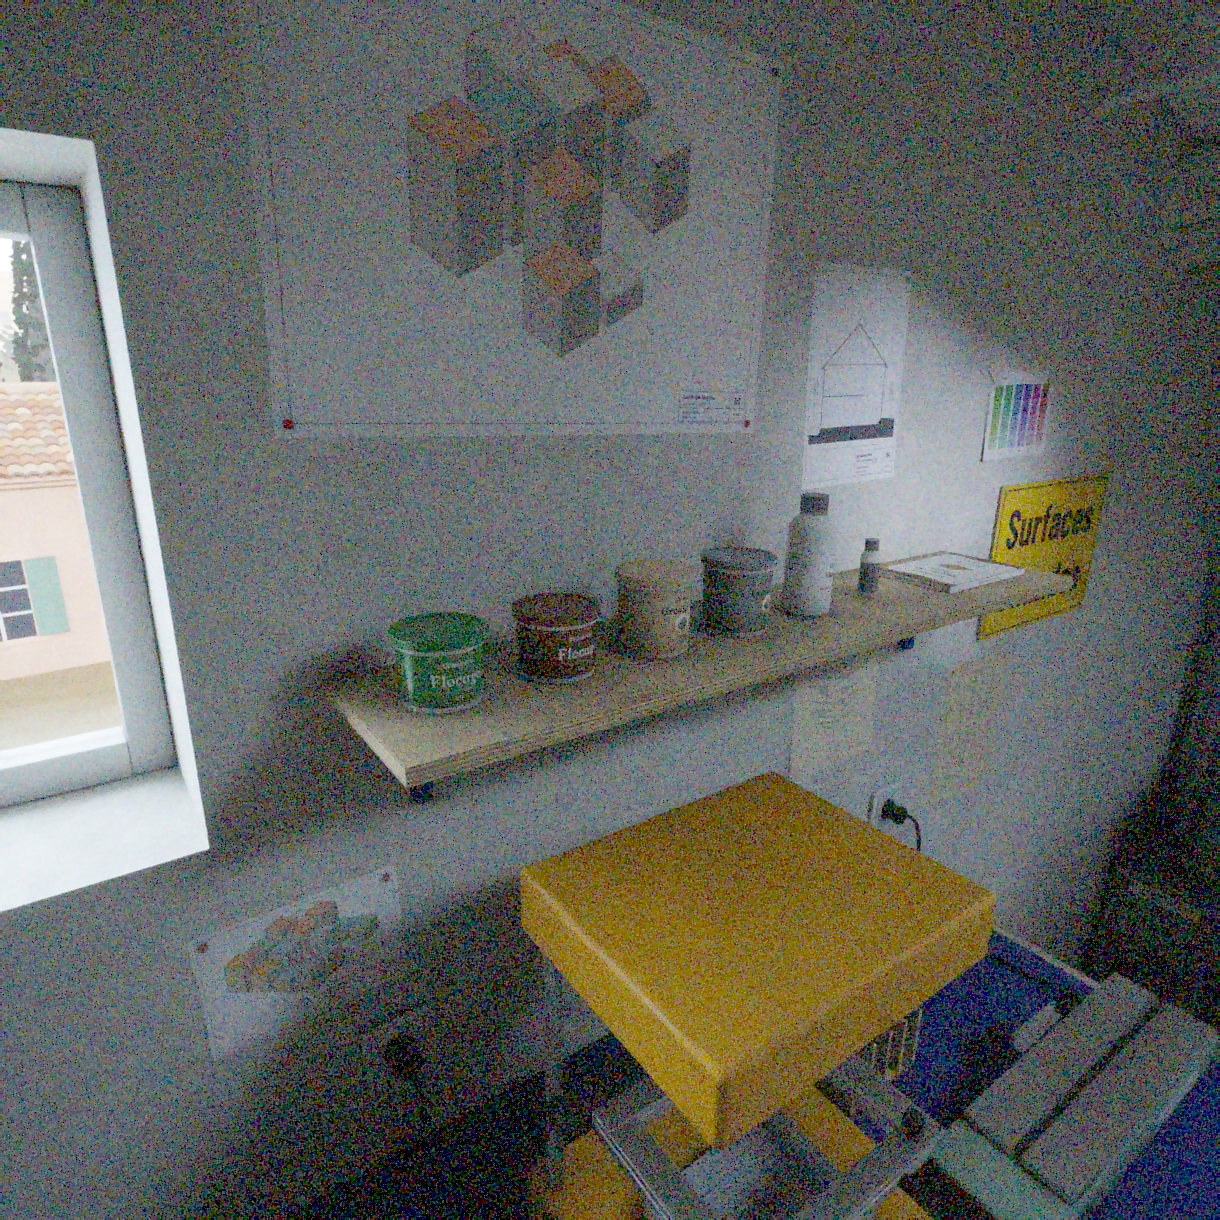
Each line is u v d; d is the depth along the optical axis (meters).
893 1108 0.771
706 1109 0.533
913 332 1.167
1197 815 2.260
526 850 0.982
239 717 0.735
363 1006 0.898
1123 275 1.486
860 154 1.015
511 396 0.813
